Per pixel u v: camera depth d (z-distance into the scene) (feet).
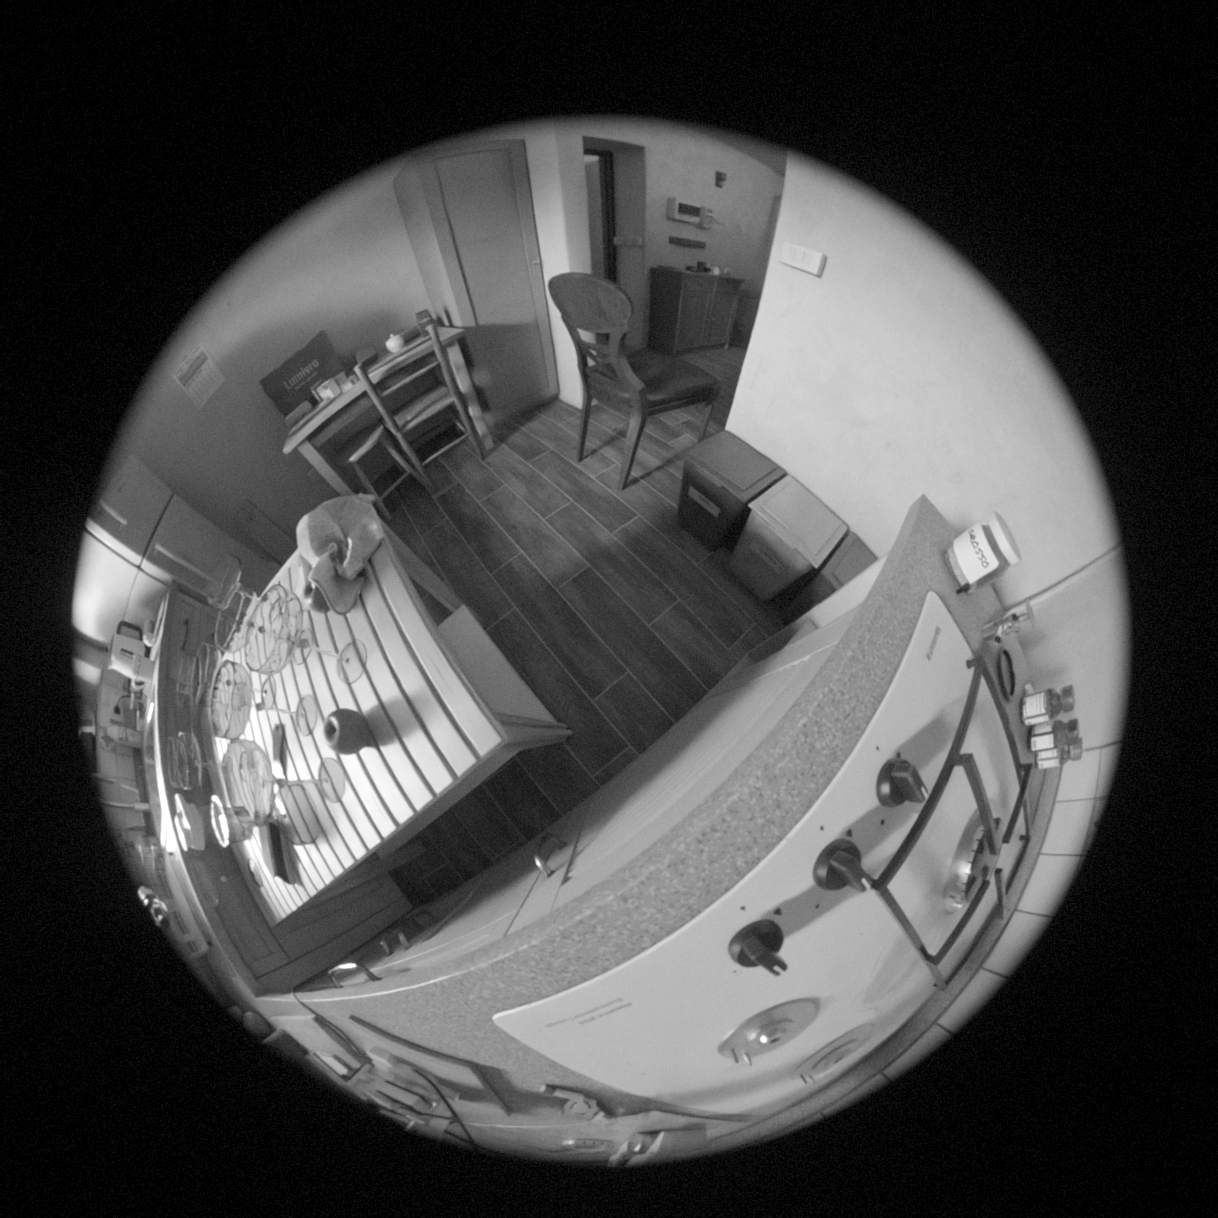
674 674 3.576
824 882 0.391
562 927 0.458
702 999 0.353
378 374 2.377
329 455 3.611
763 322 1.691
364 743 0.997
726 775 0.904
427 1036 0.271
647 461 4.671
